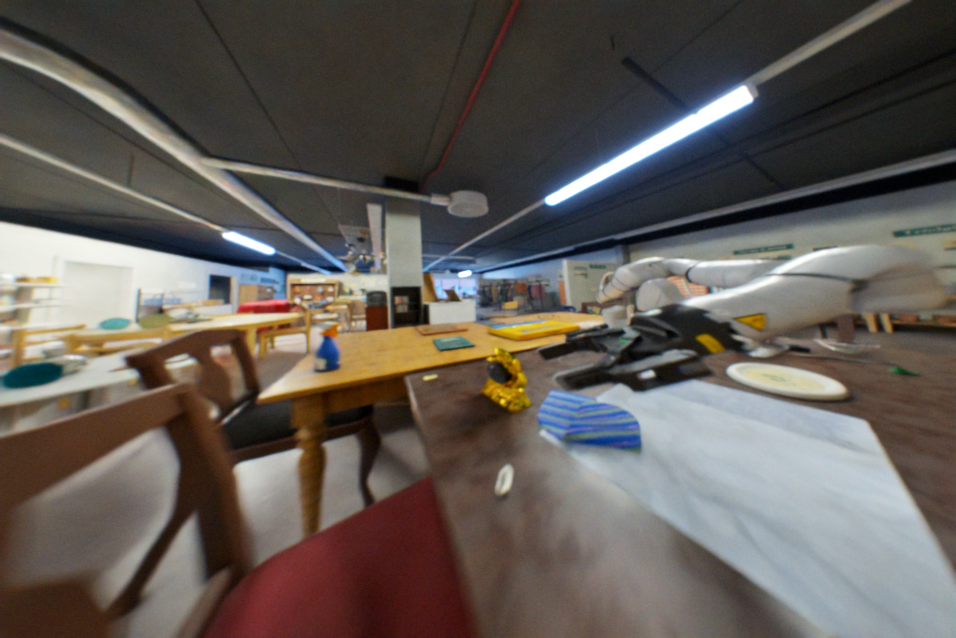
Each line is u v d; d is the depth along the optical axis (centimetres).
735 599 14.9
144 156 210.5
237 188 210.9
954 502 20.9
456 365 66.3
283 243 568.1
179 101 153.3
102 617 18.0
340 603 25.2
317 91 148.8
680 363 14.4
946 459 25.9
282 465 84.8
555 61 133.7
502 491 22.9
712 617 14.1
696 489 23.0
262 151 208.2
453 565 28.5
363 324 480.3
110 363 116.1
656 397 42.3
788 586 15.5
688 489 23.0
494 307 863.9
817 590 15.2
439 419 37.1
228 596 27.0
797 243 355.5
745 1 107.8
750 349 17.2
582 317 157.3
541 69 138.3
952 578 15.6
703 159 214.1
